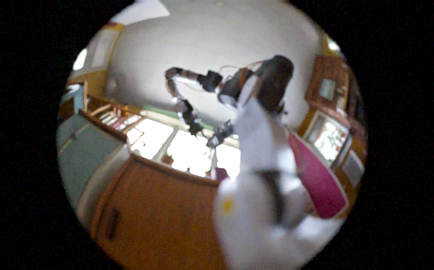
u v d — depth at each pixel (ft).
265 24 2.121
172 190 0.856
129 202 0.518
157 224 0.501
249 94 0.838
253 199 0.318
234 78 1.489
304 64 3.123
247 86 0.940
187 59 3.814
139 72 3.820
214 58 3.836
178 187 0.916
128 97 4.551
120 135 0.942
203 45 3.404
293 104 4.903
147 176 0.844
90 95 2.178
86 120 0.684
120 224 0.294
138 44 2.672
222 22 2.485
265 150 0.548
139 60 3.378
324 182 1.884
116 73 3.374
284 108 0.926
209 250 0.436
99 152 0.602
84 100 0.689
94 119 0.774
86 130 0.580
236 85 1.367
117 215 0.326
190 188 0.965
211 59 3.867
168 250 0.331
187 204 0.793
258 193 0.314
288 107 5.057
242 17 2.091
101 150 0.641
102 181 0.494
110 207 0.344
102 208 0.257
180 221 0.617
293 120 5.528
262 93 0.821
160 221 0.538
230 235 0.259
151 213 0.559
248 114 0.799
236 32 2.864
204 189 1.021
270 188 0.331
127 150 1.042
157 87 4.503
